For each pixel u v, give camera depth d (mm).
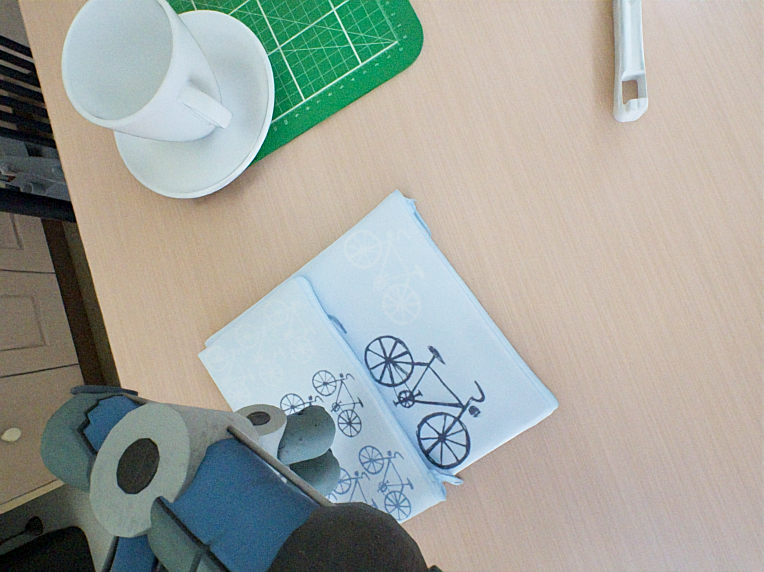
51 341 1015
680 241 217
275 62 277
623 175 224
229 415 106
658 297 219
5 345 915
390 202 244
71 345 1061
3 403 870
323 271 255
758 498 206
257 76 271
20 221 1050
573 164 231
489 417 231
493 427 231
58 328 1044
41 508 1071
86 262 1242
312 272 258
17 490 839
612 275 225
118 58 249
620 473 222
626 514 221
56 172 891
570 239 230
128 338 307
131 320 307
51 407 960
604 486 224
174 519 76
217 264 289
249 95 273
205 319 290
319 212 270
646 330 220
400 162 256
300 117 271
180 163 286
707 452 212
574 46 232
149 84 268
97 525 1023
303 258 272
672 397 216
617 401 223
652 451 218
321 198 269
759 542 205
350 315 254
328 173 269
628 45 217
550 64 235
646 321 220
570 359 229
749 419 207
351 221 264
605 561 223
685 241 216
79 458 92
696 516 212
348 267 251
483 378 231
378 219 247
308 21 271
